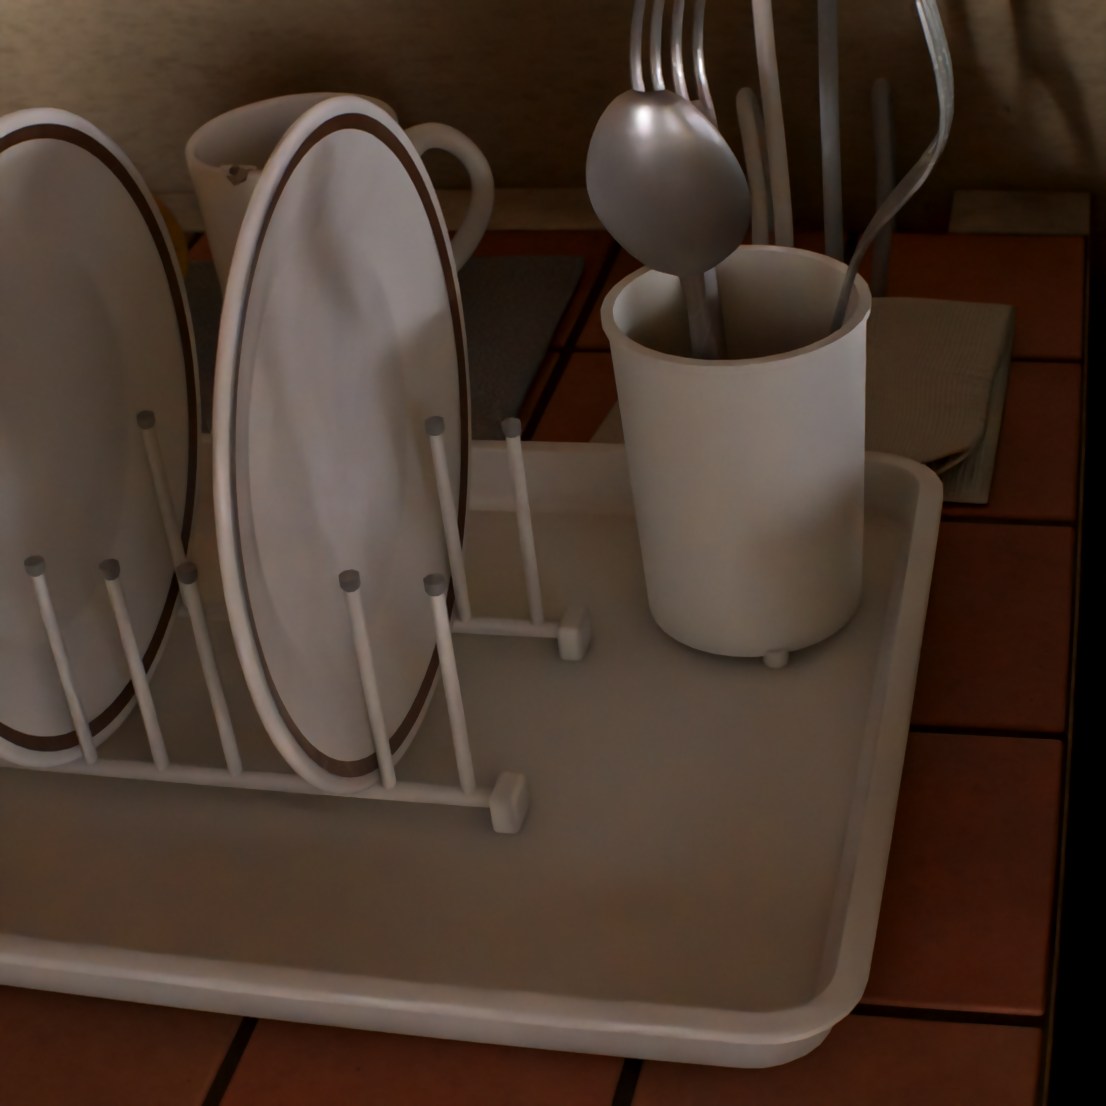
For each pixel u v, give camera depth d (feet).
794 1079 1.596
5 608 1.887
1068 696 1.964
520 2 2.971
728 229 1.688
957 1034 1.614
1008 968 1.666
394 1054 1.667
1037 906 1.722
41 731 1.904
